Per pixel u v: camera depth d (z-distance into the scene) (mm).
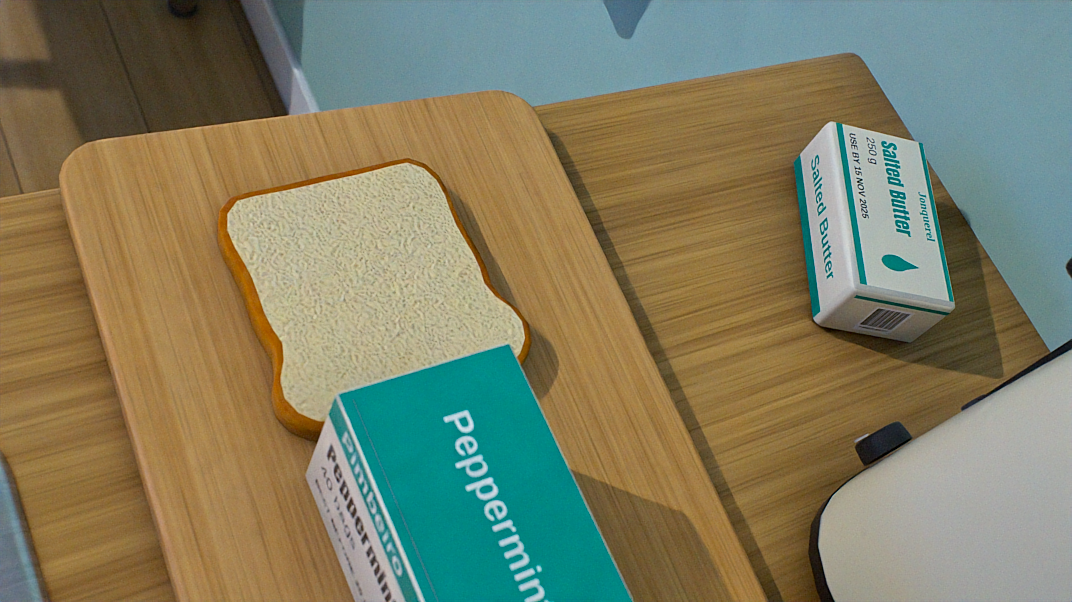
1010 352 585
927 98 623
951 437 407
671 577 443
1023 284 599
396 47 1244
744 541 480
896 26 630
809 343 543
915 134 637
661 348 513
